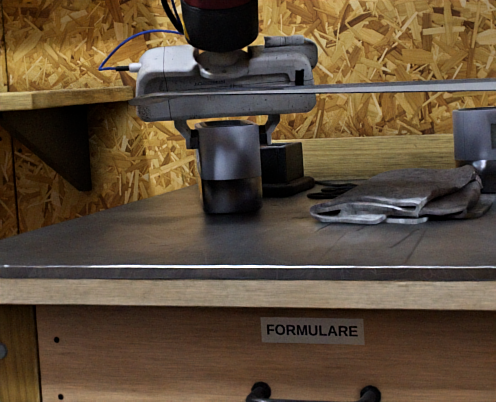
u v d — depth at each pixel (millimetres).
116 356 1029
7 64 1822
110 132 1774
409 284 905
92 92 1628
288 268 935
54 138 1687
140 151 1761
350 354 958
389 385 949
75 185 1762
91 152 1788
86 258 1035
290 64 1255
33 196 1829
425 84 1067
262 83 1270
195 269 962
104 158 1782
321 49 1653
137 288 983
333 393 966
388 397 950
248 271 947
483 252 946
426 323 934
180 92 1139
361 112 1642
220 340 995
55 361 1050
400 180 1246
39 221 1829
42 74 1803
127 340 1024
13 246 1140
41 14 1794
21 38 1810
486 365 921
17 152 1831
